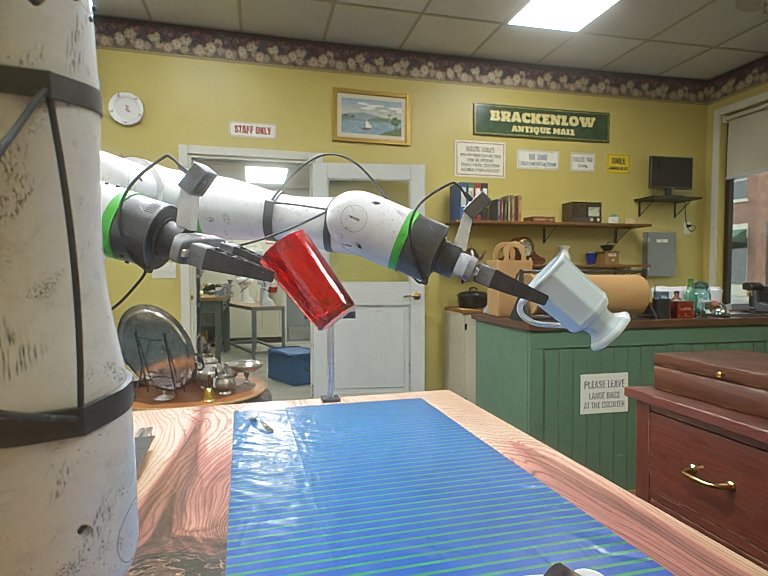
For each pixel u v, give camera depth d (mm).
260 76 3895
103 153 833
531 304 2472
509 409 2592
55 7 338
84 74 362
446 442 1302
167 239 735
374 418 1514
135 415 1561
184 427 1437
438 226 814
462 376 3947
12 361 344
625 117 4670
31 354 348
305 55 3969
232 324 8528
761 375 1017
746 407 1047
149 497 995
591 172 4606
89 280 378
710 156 4844
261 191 992
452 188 4192
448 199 4290
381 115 4120
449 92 4261
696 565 769
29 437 346
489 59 4334
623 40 4025
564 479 1076
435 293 4289
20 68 324
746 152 4551
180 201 742
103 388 383
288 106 3952
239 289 8536
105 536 390
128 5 3503
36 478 352
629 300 2533
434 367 4308
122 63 3668
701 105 4860
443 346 4321
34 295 348
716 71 4672
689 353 1265
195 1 3441
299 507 945
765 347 2728
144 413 1583
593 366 2484
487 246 4388
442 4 3466
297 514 918
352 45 4054
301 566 758
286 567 756
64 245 359
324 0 3404
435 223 819
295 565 761
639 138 4713
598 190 4630
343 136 4052
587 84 4565
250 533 853
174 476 1094
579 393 2470
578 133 4541
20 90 325
